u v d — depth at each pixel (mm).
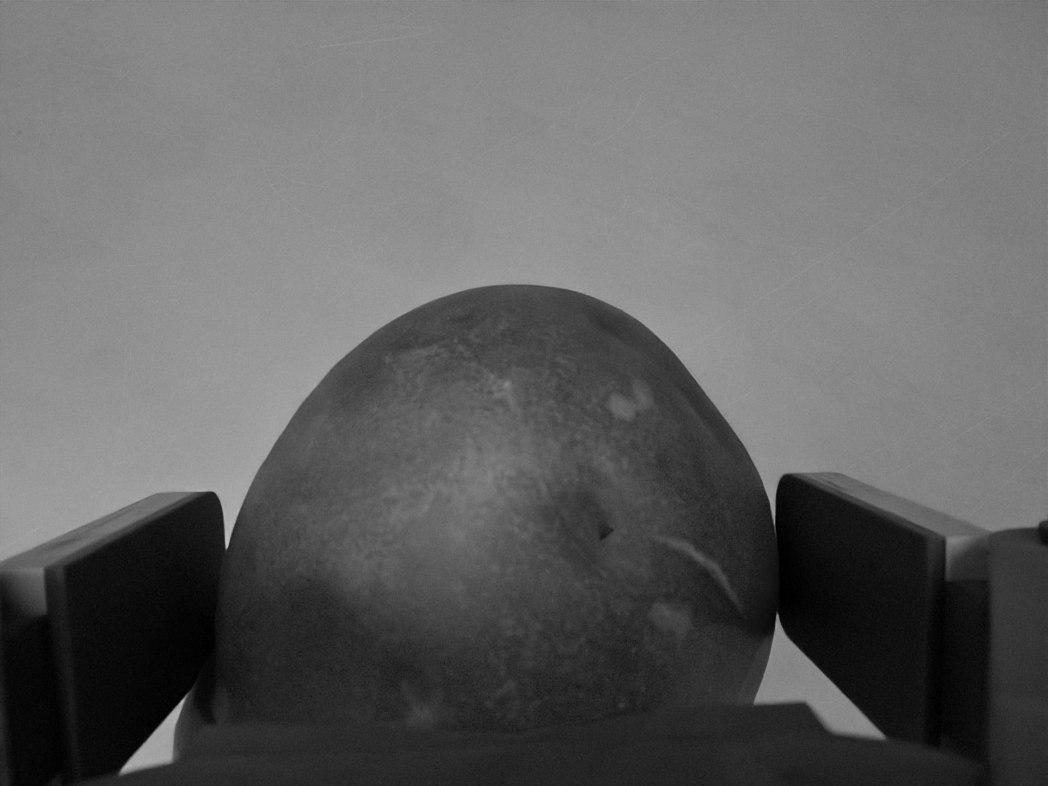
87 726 65
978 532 67
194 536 90
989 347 357
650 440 81
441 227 360
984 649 60
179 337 343
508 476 74
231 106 371
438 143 371
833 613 85
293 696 74
